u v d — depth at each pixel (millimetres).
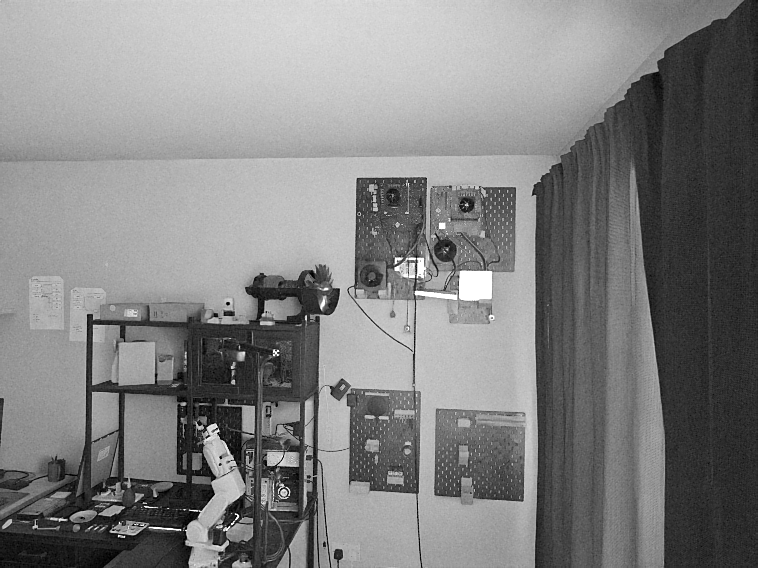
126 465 2786
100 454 2635
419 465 2578
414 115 1930
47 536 2166
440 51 1383
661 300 992
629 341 1147
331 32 1286
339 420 2637
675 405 869
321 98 1763
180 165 2737
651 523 1010
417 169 2579
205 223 2721
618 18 1194
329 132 2177
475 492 2540
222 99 1790
